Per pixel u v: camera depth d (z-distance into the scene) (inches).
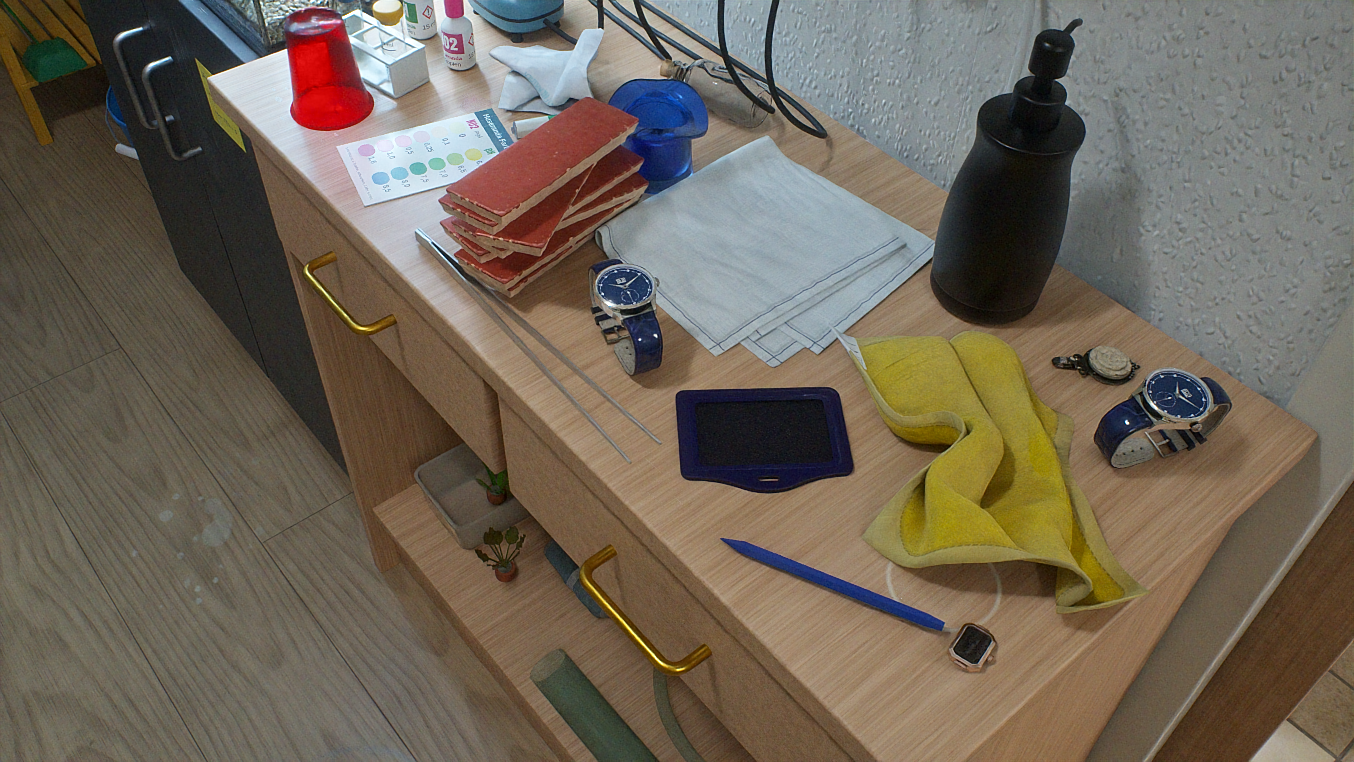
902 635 26.21
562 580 55.76
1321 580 35.58
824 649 25.93
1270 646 38.43
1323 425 30.63
